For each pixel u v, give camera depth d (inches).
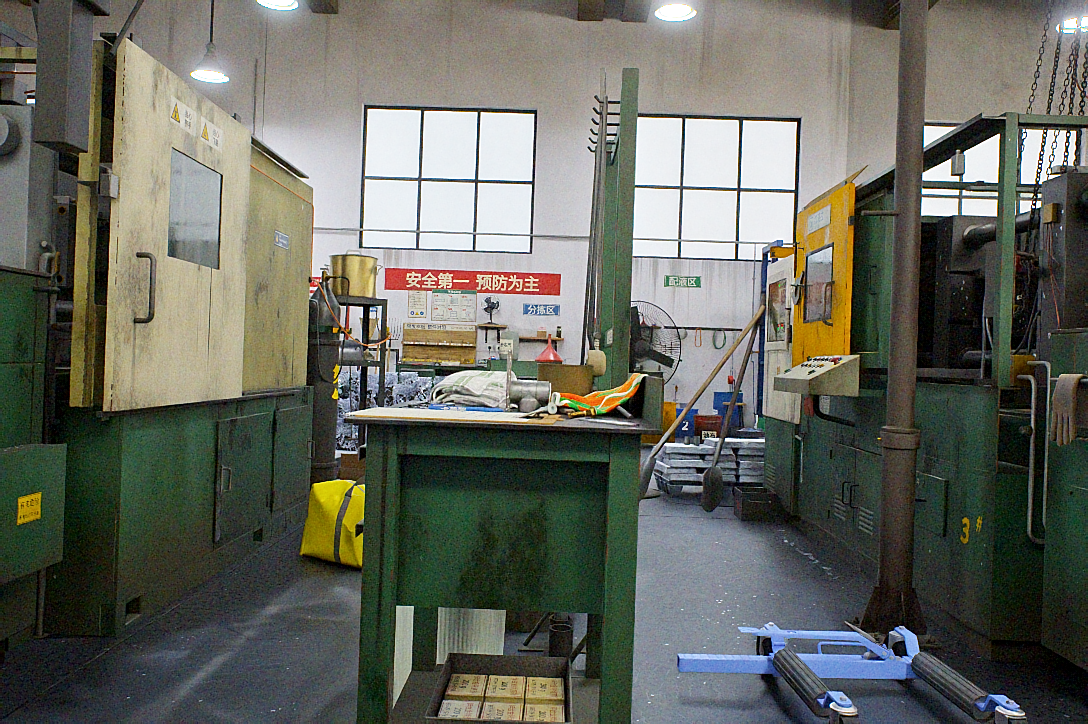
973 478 112.88
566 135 466.28
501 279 466.35
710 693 94.68
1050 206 110.74
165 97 109.95
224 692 90.07
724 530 190.07
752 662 95.87
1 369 89.82
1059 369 101.20
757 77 464.52
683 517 204.60
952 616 119.02
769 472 214.88
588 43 466.32
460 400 69.43
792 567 156.68
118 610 106.53
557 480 56.78
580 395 73.96
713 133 470.61
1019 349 122.26
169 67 470.53
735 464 235.80
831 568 156.98
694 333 464.43
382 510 54.94
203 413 130.20
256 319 156.12
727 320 464.13
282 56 469.40
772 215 469.78
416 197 473.47
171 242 153.05
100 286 131.00
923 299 161.85
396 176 473.74
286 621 114.63
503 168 472.66
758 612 126.90
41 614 104.71
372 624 54.91
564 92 466.42
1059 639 99.22
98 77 99.82
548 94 466.58
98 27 471.39
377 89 468.33
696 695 93.96
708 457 235.16
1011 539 107.14
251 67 469.69
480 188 472.84
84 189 99.12
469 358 465.44
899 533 115.44
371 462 54.97
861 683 99.34
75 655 99.17
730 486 236.44
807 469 187.05
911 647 98.54
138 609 113.11
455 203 473.05
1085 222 108.34
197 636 107.33
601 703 54.63
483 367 440.83
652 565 154.36
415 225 473.40
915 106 116.09
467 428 54.86
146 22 470.90
